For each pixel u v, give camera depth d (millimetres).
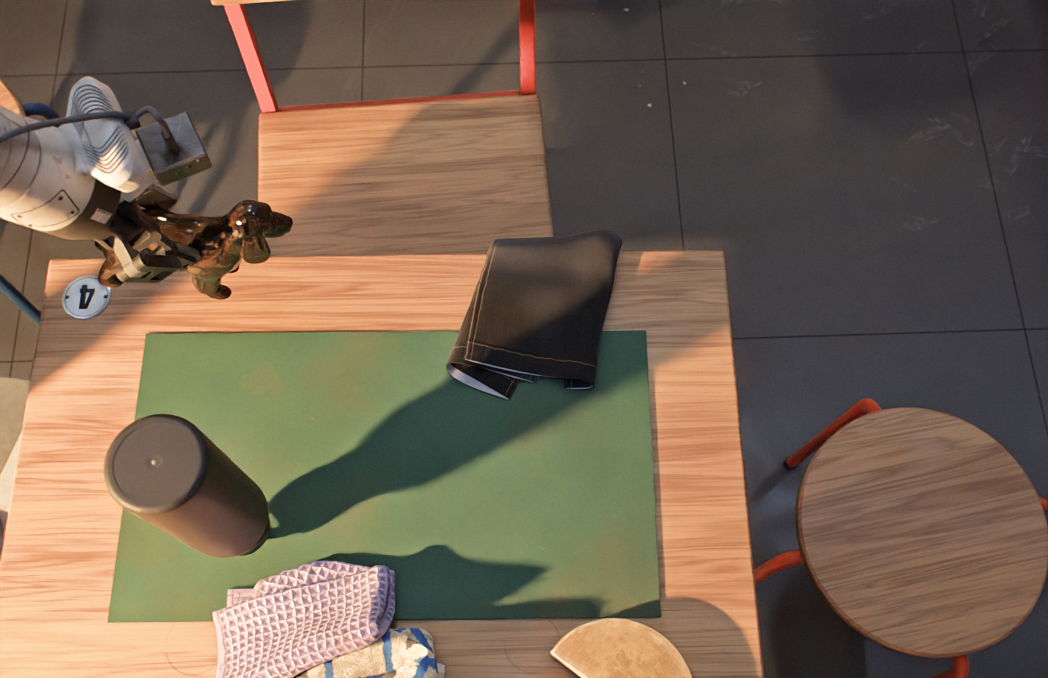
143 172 736
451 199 1405
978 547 1255
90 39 2045
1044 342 1837
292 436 992
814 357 1822
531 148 1435
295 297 1046
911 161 1966
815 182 1948
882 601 1230
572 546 957
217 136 1969
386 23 2066
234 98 2000
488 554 954
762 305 1857
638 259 1066
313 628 887
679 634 933
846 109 2006
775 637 1651
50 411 1001
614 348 1028
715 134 1983
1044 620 1665
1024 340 1838
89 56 2031
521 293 1030
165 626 930
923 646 1213
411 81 2018
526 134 1443
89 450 988
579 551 956
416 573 947
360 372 1016
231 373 1014
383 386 1011
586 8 2085
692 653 927
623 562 953
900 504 1272
